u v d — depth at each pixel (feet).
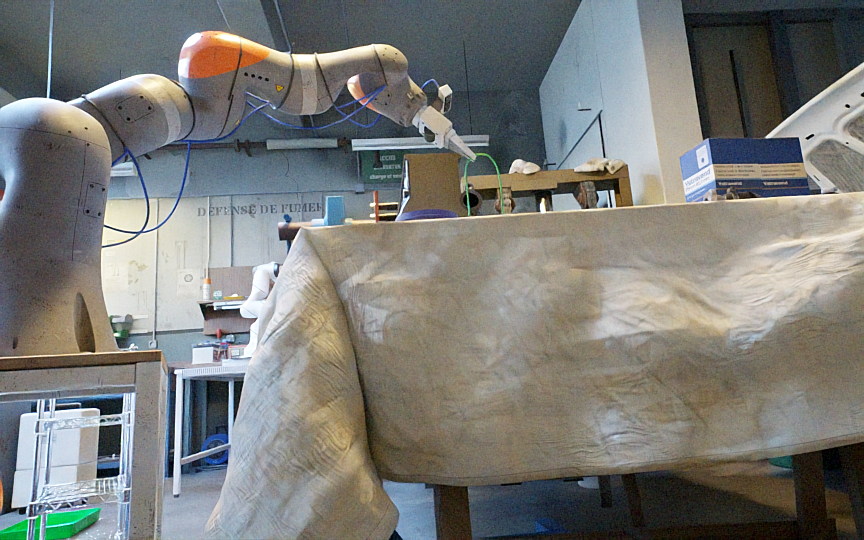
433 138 4.889
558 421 2.708
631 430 2.670
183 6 16.047
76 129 3.200
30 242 3.040
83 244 3.213
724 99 13.867
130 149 3.787
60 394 3.677
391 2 16.377
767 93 13.974
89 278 3.225
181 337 19.009
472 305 2.893
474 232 3.003
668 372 2.728
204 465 18.143
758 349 2.715
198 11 16.275
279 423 2.573
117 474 18.085
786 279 2.822
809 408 2.655
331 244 2.959
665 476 10.434
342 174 20.500
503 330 2.820
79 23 16.528
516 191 12.793
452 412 2.728
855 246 2.831
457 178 5.295
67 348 2.961
